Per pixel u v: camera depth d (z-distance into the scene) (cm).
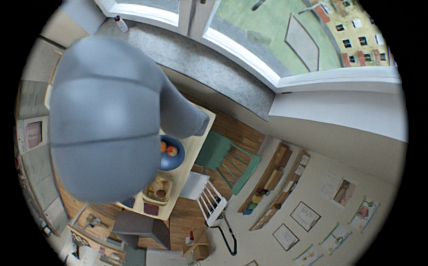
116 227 84.6
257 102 69.2
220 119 160.0
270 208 98.7
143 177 5.3
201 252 135.8
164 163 73.8
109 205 137.1
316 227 53.3
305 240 53.5
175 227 184.0
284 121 67.7
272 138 172.0
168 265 147.5
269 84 61.6
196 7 26.7
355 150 28.6
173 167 72.7
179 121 18.5
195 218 189.8
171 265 150.9
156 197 79.7
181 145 70.7
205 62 56.0
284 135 110.3
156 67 6.7
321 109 36.8
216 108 155.3
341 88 24.4
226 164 178.0
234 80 62.3
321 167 82.2
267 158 165.4
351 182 43.6
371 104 12.5
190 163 82.9
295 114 51.6
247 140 179.0
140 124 5.3
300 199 88.4
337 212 43.1
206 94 104.4
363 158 25.5
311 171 92.0
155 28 43.4
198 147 82.0
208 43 48.0
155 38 45.4
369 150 17.6
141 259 135.9
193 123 21.6
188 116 19.1
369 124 13.5
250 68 55.7
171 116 16.6
